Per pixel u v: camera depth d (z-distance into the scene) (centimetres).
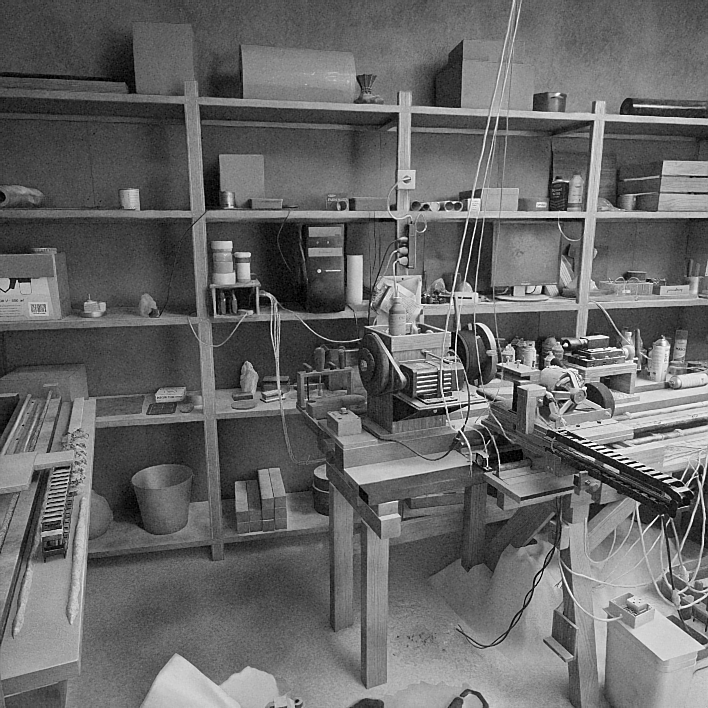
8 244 274.8
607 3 314.5
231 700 184.9
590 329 352.5
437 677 212.9
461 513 255.8
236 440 319.6
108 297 289.4
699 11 326.8
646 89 330.0
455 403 194.6
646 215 297.0
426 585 267.3
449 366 195.5
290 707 185.3
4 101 239.6
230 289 279.2
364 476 194.9
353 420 207.9
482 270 329.1
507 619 229.6
